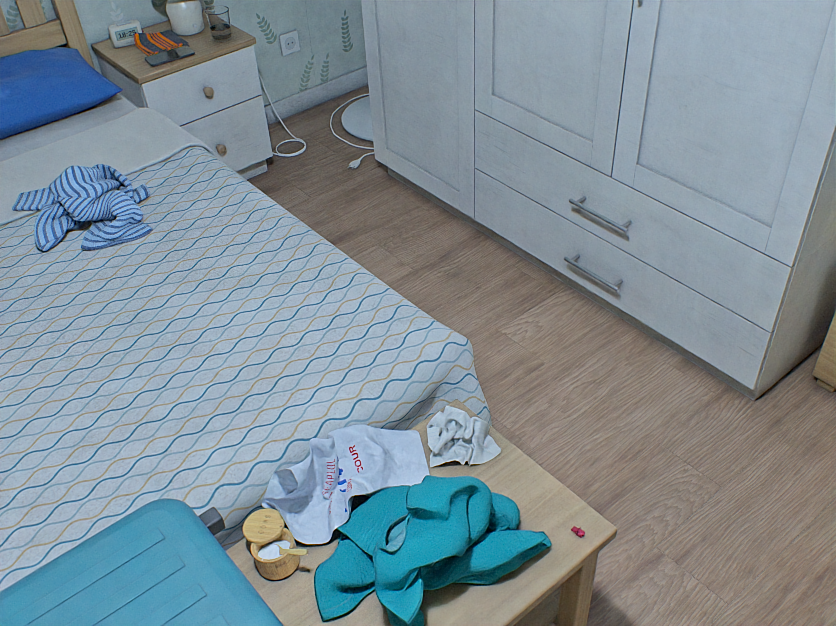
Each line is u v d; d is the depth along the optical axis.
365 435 1.585
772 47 1.738
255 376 1.671
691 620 1.824
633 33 1.981
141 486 1.479
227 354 1.721
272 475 1.506
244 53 2.903
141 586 1.157
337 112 3.603
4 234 2.076
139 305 1.850
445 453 1.616
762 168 1.887
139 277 1.925
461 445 1.602
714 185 2.010
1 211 2.135
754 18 1.739
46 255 2.003
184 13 2.870
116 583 1.164
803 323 2.196
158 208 2.133
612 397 2.316
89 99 2.495
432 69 2.647
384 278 2.747
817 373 2.288
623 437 2.210
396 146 3.010
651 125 2.075
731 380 2.316
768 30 1.728
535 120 2.377
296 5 3.368
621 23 1.995
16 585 1.172
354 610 1.382
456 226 2.946
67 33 2.796
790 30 1.692
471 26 2.405
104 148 2.359
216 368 1.692
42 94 2.436
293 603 1.396
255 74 2.972
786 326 2.119
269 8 3.297
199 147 2.352
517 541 1.395
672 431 2.218
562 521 1.492
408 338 1.728
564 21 2.139
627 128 2.128
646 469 2.129
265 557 1.421
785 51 1.720
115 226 2.011
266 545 1.447
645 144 2.117
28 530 1.420
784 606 1.838
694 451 2.165
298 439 1.544
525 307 2.611
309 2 3.400
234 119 3.007
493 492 1.469
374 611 1.379
